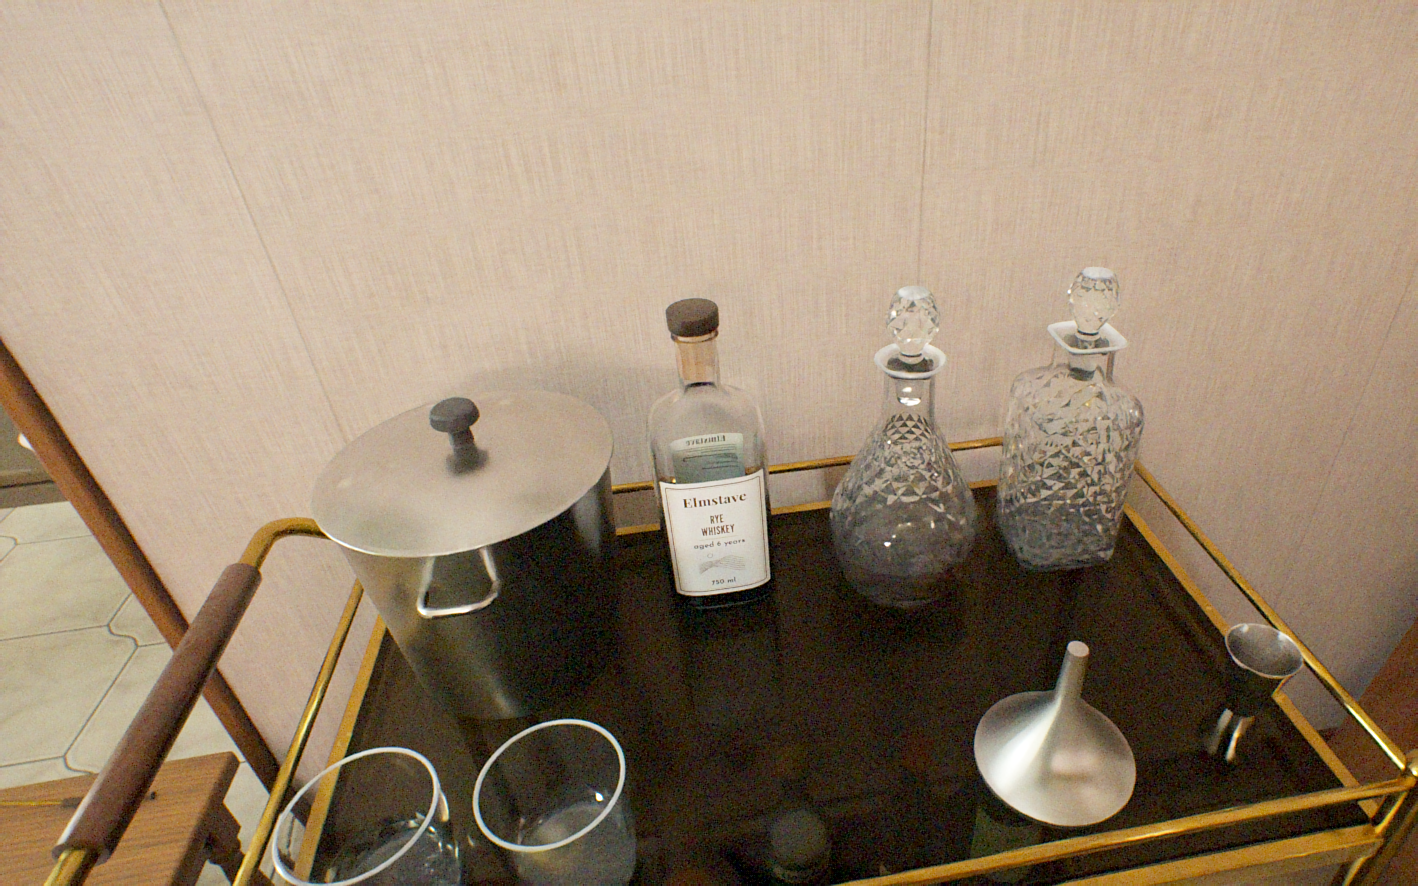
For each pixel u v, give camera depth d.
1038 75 0.671
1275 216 0.782
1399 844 0.499
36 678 1.608
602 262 0.696
